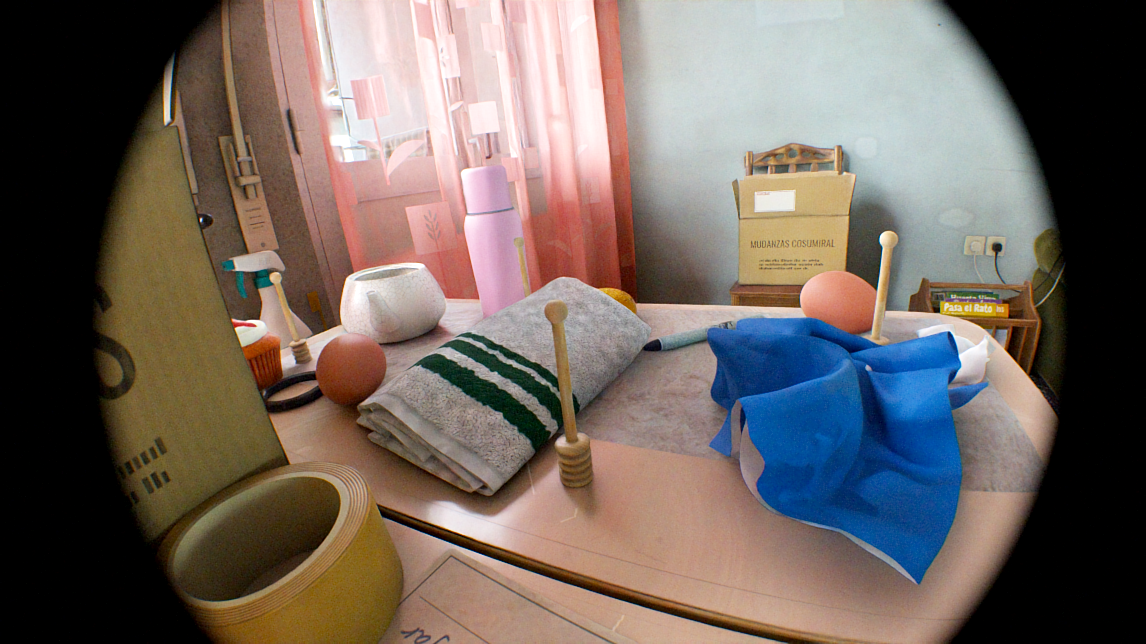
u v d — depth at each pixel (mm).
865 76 1508
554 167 1348
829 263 1406
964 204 1510
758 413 189
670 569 183
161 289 163
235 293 695
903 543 147
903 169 1569
